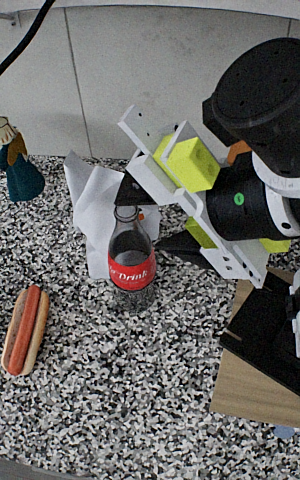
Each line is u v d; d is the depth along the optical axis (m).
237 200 0.276
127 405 0.501
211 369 0.524
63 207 0.674
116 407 0.500
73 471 0.454
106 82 0.591
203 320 0.562
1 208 0.679
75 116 0.656
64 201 0.681
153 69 0.561
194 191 0.282
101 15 0.492
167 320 0.564
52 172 0.718
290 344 0.446
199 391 0.508
